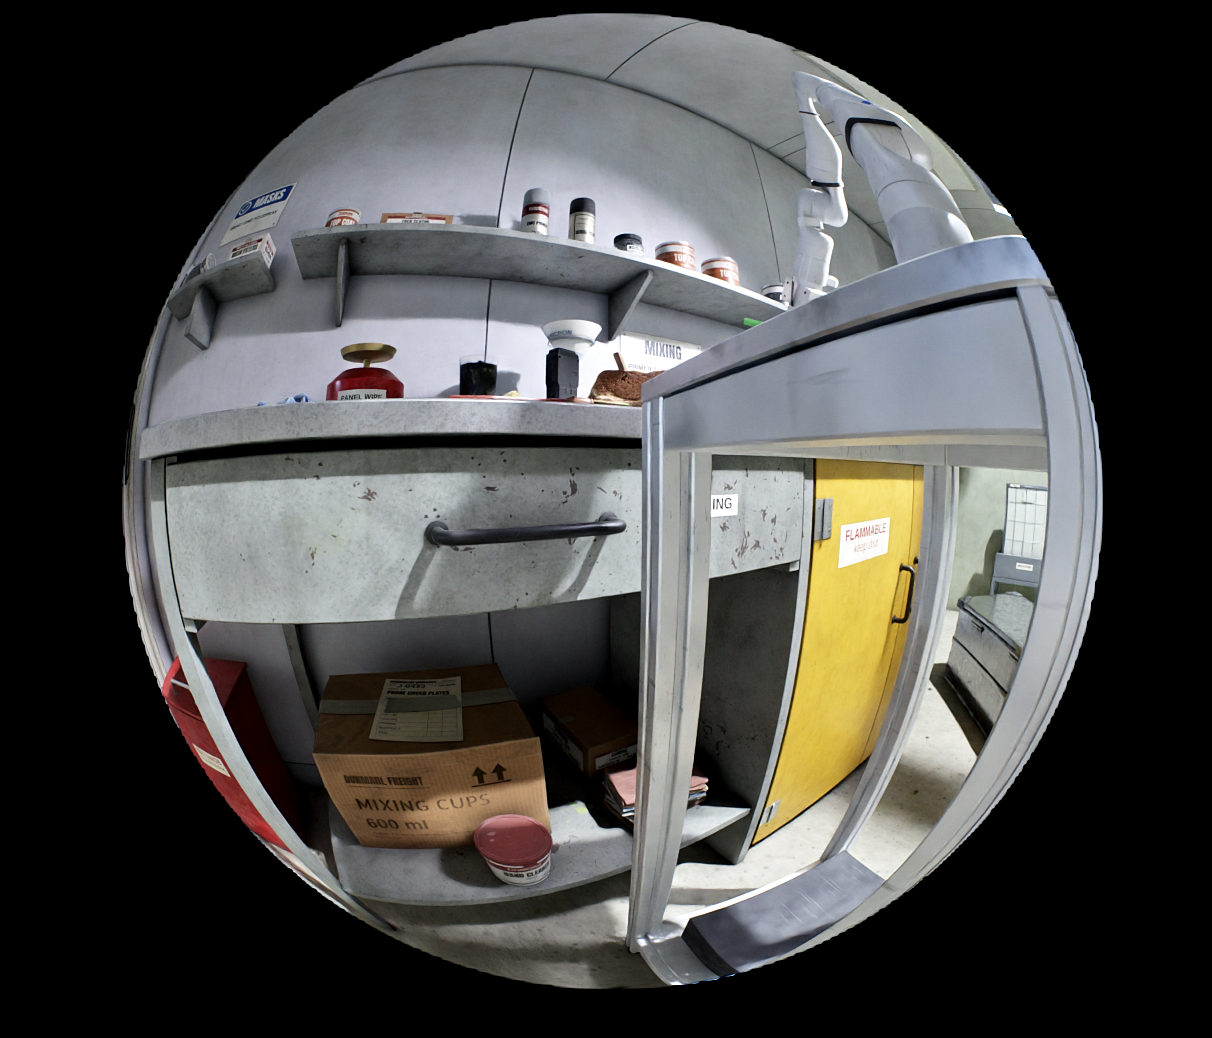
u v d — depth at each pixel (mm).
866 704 775
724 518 490
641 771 340
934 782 680
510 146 875
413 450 328
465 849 497
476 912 459
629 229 1076
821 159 488
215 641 610
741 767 661
